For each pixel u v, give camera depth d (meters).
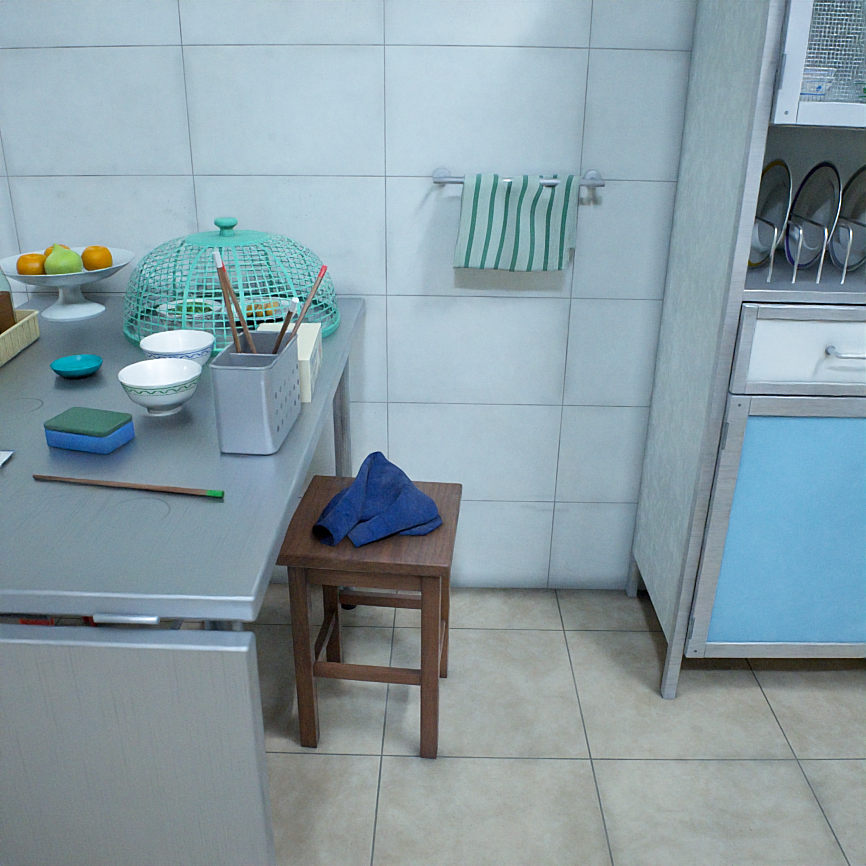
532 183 1.587
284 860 1.321
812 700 1.680
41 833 0.805
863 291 1.348
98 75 1.592
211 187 1.677
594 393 1.845
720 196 1.389
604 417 1.868
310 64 1.580
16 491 0.913
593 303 1.762
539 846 1.352
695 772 1.502
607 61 1.568
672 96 1.591
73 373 1.238
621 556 2.015
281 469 0.973
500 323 1.784
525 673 1.760
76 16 1.549
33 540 0.816
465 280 1.747
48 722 0.751
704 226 1.475
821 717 1.633
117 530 0.837
